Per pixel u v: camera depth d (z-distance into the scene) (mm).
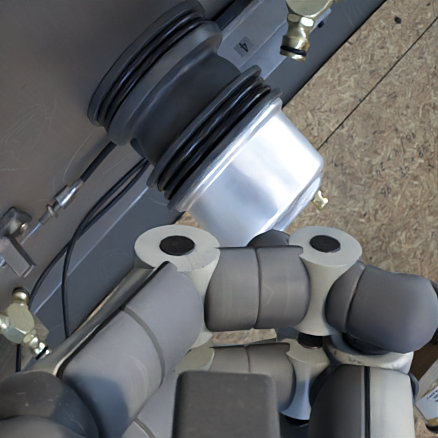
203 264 152
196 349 172
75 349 120
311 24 345
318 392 173
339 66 847
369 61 849
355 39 848
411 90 852
